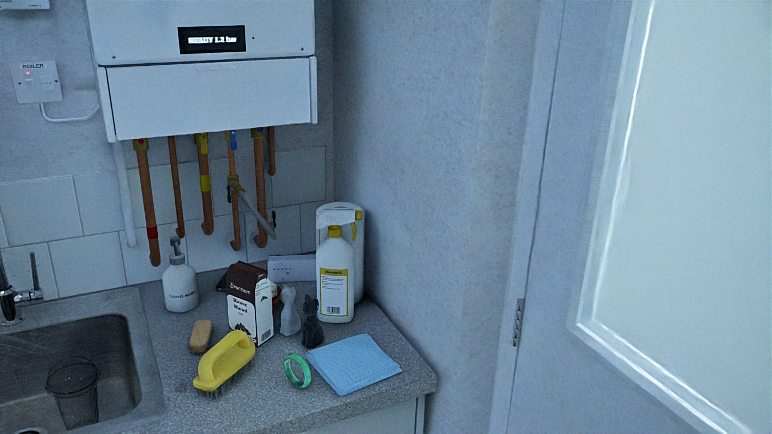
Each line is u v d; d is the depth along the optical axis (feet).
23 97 4.247
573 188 3.260
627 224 3.000
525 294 3.796
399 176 4.347
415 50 3.874
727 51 2.408
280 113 4.089
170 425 3.640
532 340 3.788
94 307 4.745
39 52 4.216
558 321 3.536
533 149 3.501
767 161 2.330
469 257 3.695
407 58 3.983
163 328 4.533
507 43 3.252
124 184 4.622
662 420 2.948
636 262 2.985
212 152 4.993
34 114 4.340
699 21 2.496
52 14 4.167
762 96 2.310
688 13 2.534
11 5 3.963
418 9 3.765
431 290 4.169
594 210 3.149
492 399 4.276
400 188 4.361
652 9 2.688
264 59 3.945
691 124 2.600
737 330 2.551
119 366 4.833
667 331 2.879
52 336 4.564
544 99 3.354
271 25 3.853
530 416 3.929
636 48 2.795
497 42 3.222
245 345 4.122
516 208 3.709
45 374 4.626
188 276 4.660
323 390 3.962
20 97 4.239
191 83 3.773
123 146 4.678
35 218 4.567
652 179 2.825
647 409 3.024
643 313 2.994
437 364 4.254
